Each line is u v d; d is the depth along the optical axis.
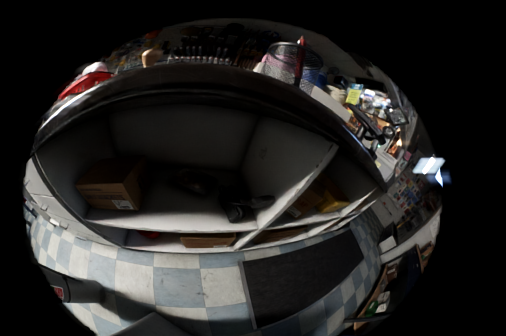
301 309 0.401
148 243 0.523
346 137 0.097
